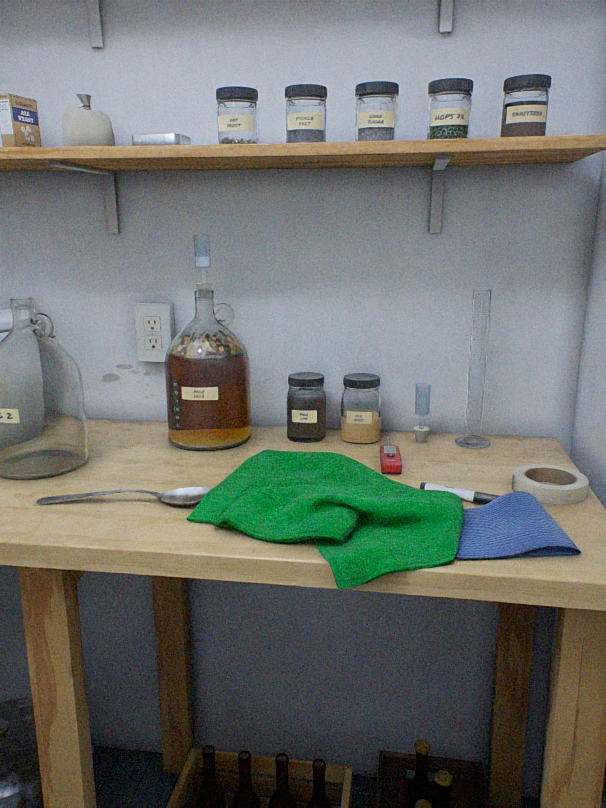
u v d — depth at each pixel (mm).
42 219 1405
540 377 1336
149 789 1612
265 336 1398
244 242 1354
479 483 1116
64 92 1332
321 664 1583
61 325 1460
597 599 814
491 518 963
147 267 1398
